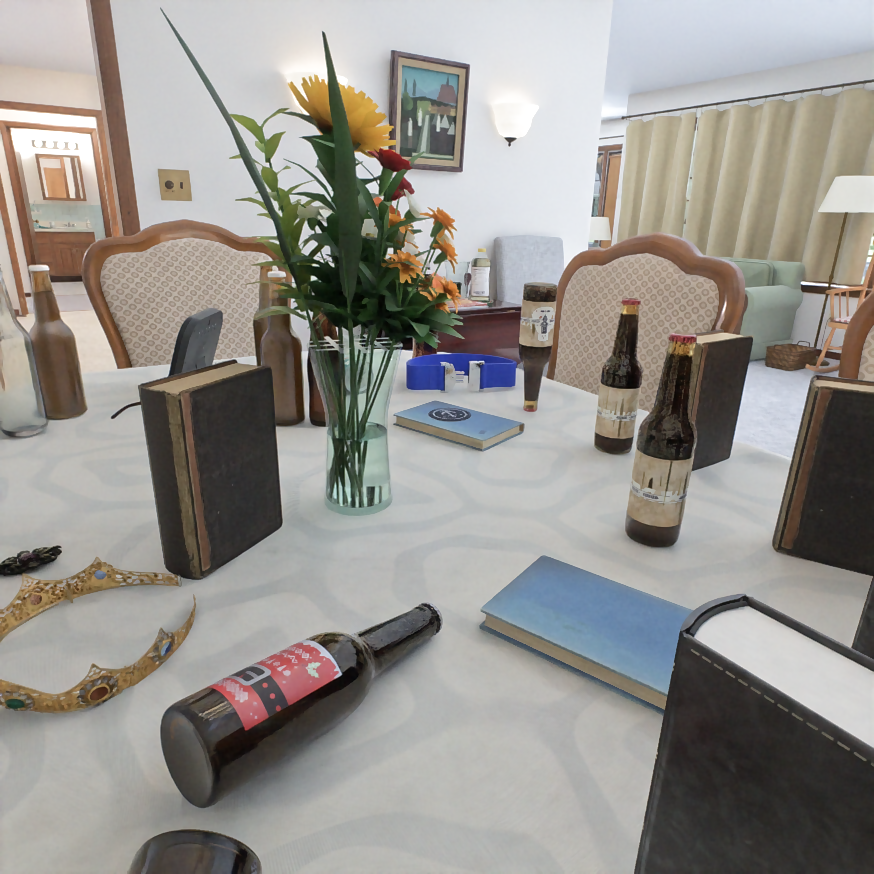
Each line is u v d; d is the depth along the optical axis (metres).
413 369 1.232
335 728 0.428
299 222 0.694
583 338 1.447
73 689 0.427
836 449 0.613
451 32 2.818
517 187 3.270
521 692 0.464
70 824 0.357
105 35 2.131
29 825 0.356
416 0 2.688
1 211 6.328
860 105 4.875
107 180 6.744
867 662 0.180
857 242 4.984
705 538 0.698
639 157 6.678
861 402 0.591
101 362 4.689
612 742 0.422
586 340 1.438
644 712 0.448
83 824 0.357
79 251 9.606
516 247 3.263
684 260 1.261
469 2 2.822
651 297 1.304
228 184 2.498
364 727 0.429
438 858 0.343
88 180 9.858
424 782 0.389
